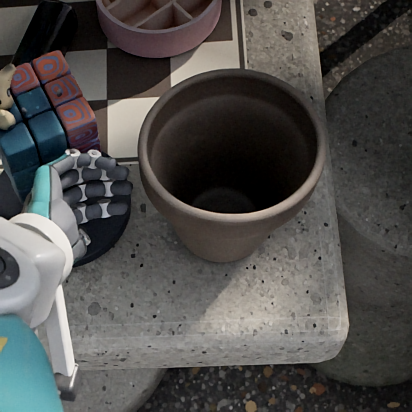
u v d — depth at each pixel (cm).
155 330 56.4
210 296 56.7
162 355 57.5
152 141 51.2
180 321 56.3
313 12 64.9
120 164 60.9
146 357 57.9
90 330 56.8
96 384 126.6
